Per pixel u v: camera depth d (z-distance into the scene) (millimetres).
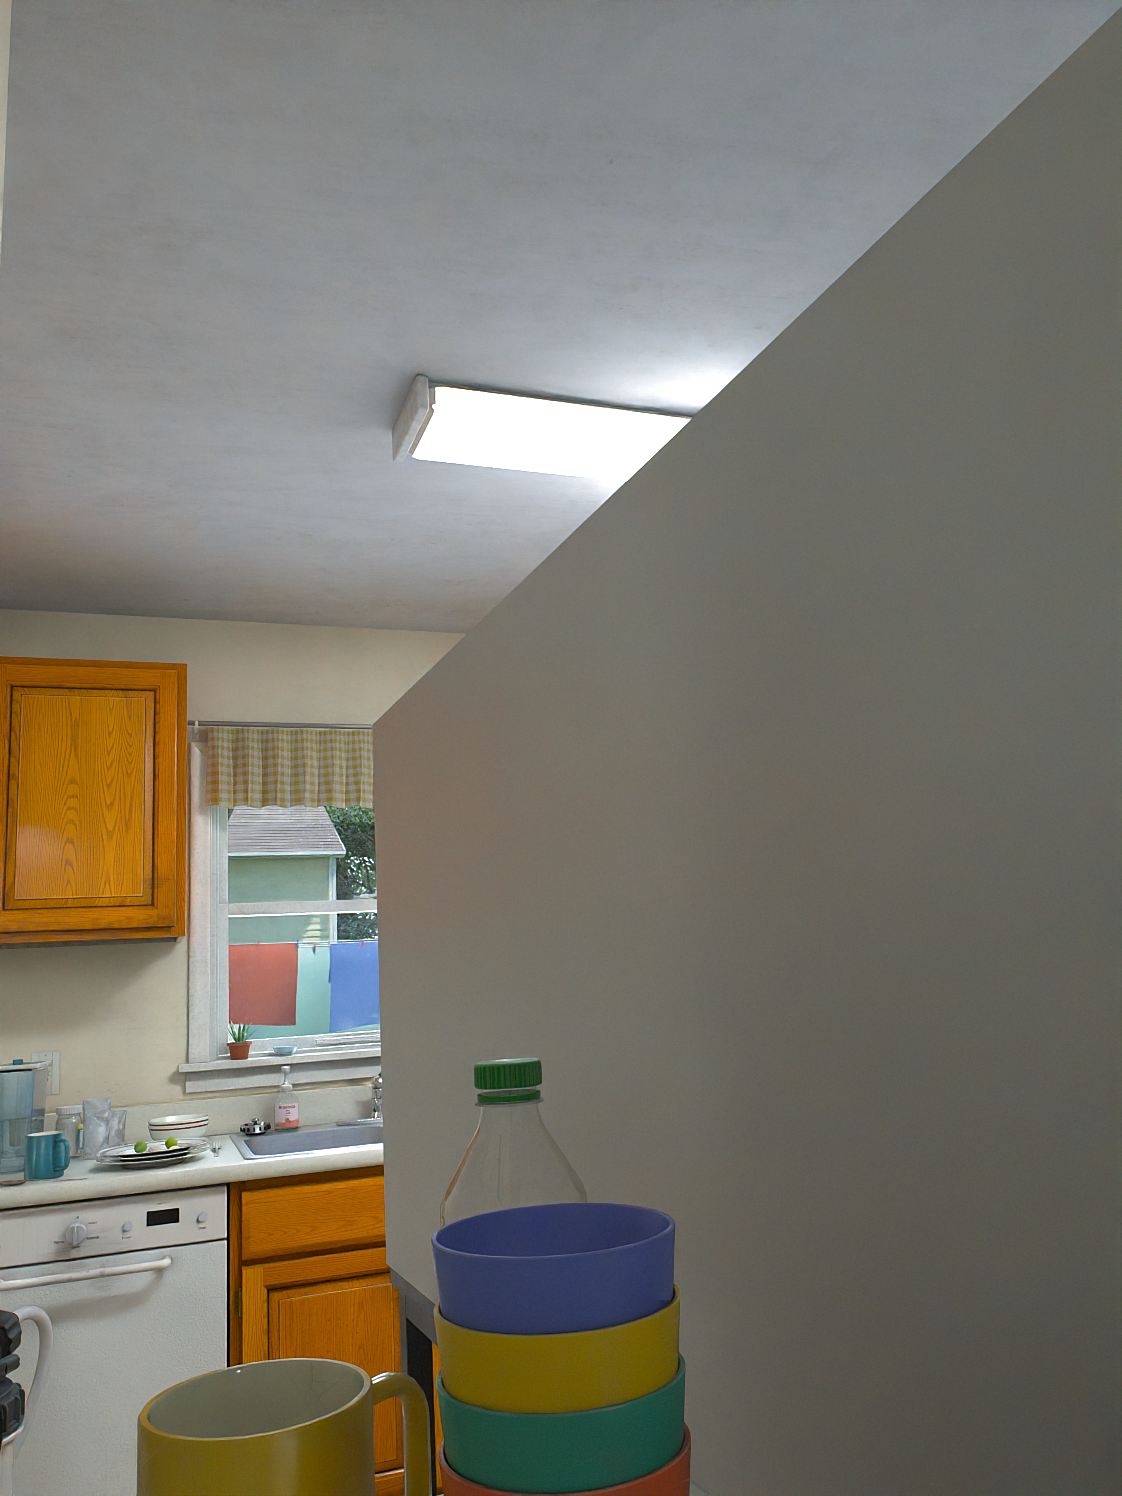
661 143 1594
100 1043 3140
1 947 3097
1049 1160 566
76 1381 2430
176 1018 3221
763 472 821
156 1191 2582
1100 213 550
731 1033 844
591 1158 1067
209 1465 377
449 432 2244
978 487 622
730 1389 834
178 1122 2926
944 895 639
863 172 1678
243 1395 451
